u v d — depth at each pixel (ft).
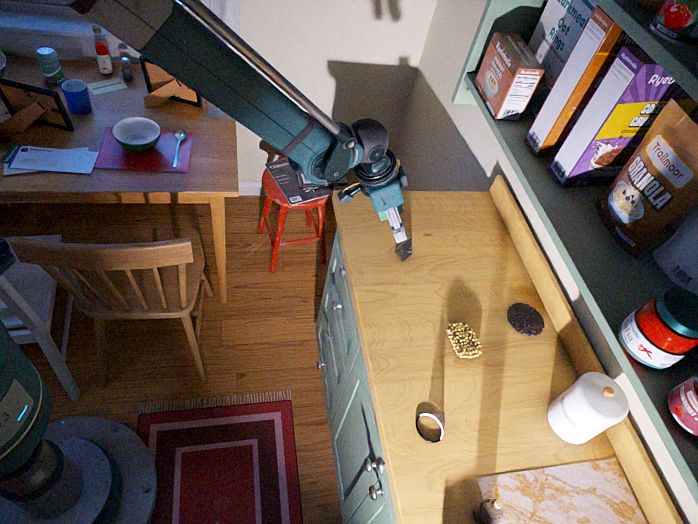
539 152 3.333
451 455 3.350
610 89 2.742
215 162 5.574
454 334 3.950
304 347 7.051
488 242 4.728
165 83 5.991
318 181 2.950
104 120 5.704
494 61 3.563
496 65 3.536
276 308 7.385
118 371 6.374
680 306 2.208
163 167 5.355
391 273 4.278
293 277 7.803
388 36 6.919
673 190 2.586
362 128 2.952
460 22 5.984
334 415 5.685
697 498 2.057
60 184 4.982
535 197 3.097
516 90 3.402
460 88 4.066
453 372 3.761
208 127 5.942
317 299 7.615
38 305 5.172
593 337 3.906
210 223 8.217
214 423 6.148
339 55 7.019
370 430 4.150
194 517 5.466
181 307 5.445
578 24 3.170
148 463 5.592
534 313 4.238
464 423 3.513
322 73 7.196
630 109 2.767
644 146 2.778
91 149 5.370
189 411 6.189
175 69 2.036
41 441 4.100
